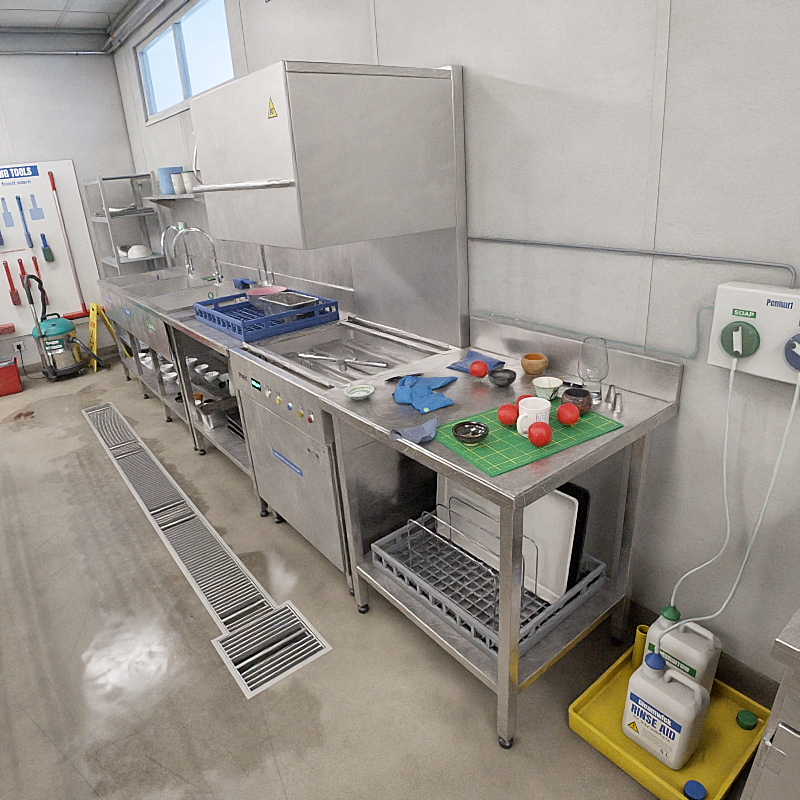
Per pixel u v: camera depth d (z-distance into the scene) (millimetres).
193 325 2834
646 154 1467
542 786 1471
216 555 2519
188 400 3308
